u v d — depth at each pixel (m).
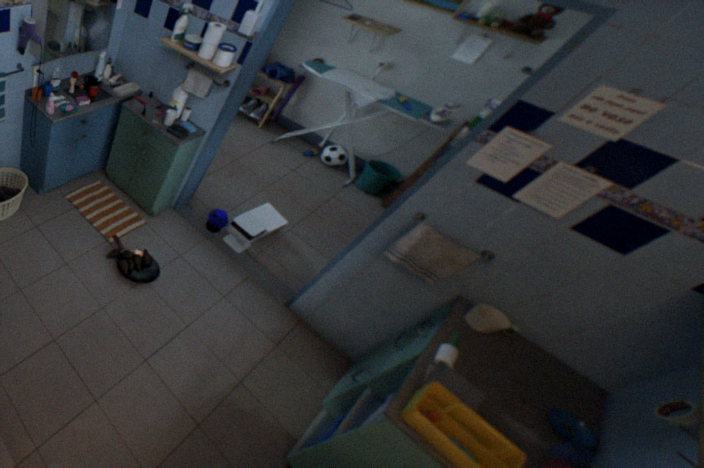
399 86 3.394
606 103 1.317
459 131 2.970
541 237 1.551
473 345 1.635
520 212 1.576
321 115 3.989
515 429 1.400
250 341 2.439
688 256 1.288
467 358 1.589
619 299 1.439
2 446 1.923
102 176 3.491
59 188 3.330
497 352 1.620
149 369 2.260
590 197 1.412
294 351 2.413
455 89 3.111
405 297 2.027
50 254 2.809
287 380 2.277
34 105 2.785
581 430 1.405
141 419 2.062
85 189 3.332
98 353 2.304
